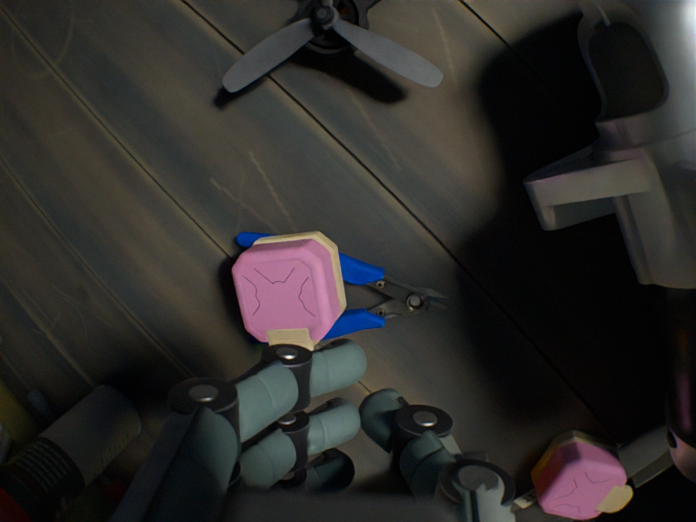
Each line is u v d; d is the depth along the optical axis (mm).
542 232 222
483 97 208
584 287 225
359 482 305
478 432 269
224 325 286
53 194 289
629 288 218
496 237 229
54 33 248
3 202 306
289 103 231
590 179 162
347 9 196
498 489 82
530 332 240
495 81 204
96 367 334
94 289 306
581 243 218
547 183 185
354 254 250
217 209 261
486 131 213
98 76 251
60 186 285
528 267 229
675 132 122
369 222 242
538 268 228
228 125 242
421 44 206
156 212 272
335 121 229
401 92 216
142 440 349
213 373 302
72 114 264
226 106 239
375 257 248
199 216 265
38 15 246
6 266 328
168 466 59
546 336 239
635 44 169
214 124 244
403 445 108
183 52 234
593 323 230
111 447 299
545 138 206
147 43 237
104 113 258
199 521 53
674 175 127
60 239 300
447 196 228
